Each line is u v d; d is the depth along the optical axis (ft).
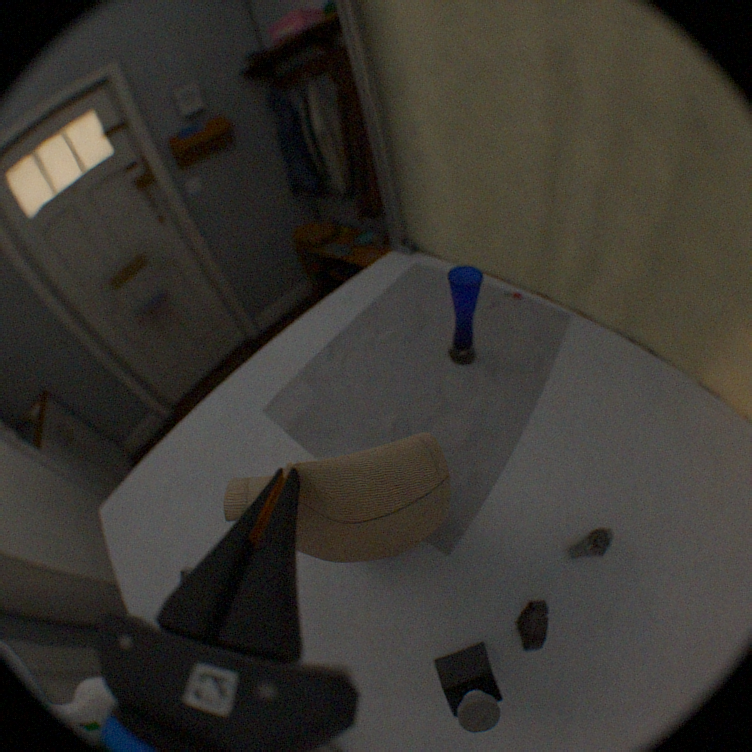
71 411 3.882
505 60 1.010
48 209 2.283
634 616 0.773
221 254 5.253
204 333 5.933
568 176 1.379
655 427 1.338
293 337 2.491
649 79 0.528
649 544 0.970
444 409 1.791
